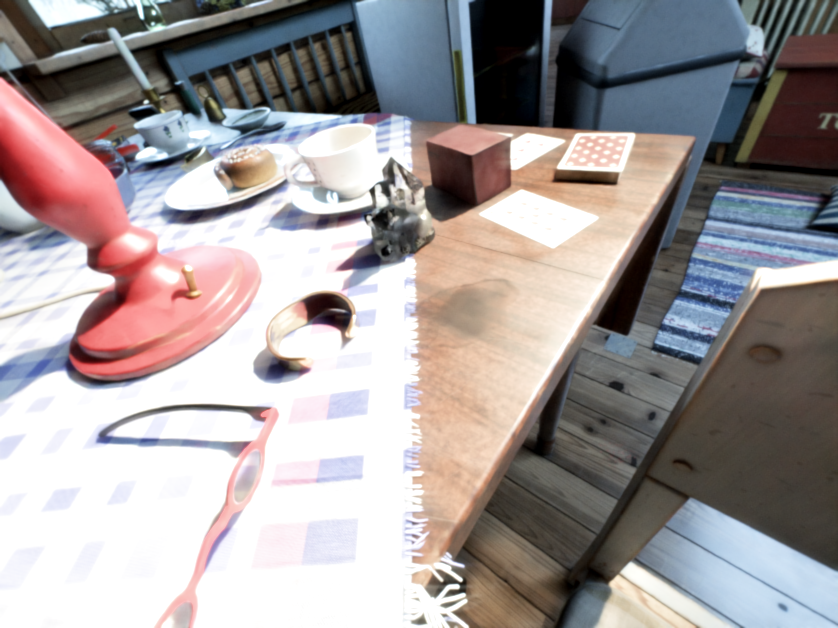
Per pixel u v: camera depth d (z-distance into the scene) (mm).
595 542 430
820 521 187
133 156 753
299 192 423
